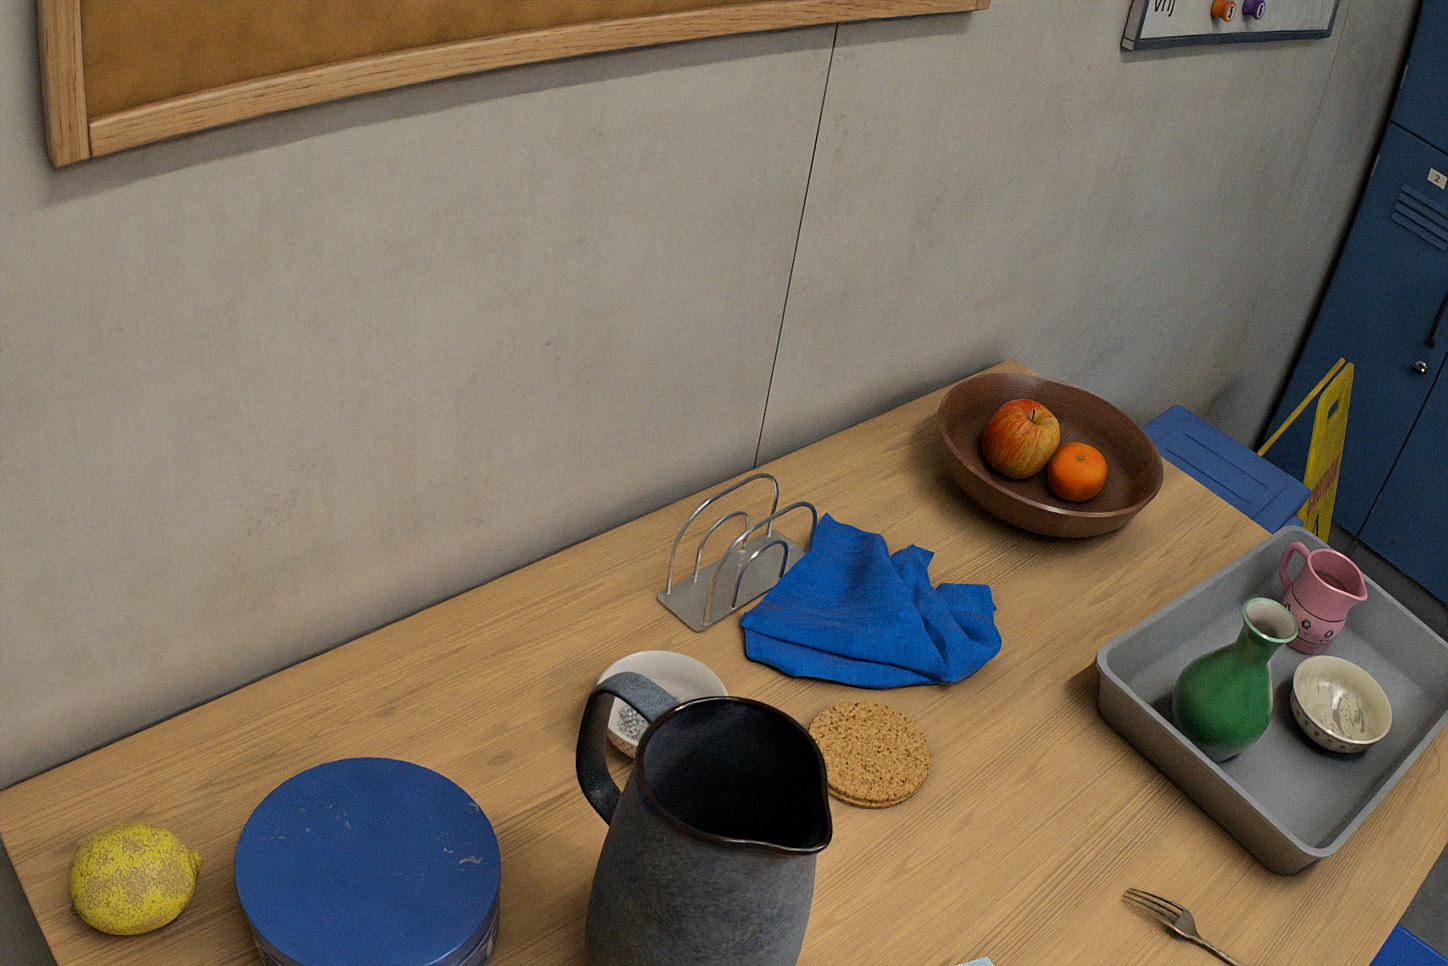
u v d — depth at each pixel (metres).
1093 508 1.207
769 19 0.868
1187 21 1.297
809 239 1.090
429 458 0.930
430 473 0.940
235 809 0.815
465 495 0.981
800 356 1.184
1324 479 1.921
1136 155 1.419
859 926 0.815
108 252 0.651
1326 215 2.069
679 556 1.094
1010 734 0.975
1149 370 1.837
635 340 1.013
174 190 0.660
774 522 1.149
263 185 0.701
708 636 1.021
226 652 0.894
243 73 0.632
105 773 0.815
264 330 0.762
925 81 1.068
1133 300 1.648
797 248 1.086
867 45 0.990
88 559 0.758
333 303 0.788
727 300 1.062
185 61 0.603
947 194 1.194
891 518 1.177
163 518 0.786
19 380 0.652
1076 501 1.217
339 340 0.809
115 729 0.854
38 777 0.798
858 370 1.268
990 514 1.203
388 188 0.765
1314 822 0.923
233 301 0.733
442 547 0.997
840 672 0.991
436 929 0.700
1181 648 1.074
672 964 0.635
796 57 0.943
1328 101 1.782
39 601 0.745
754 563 1.094
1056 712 1.001
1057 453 1.217
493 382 0.931
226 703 0.888
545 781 0.880
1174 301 1.756
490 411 0.946
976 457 1.246
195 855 0.735
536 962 0.761
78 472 0.717
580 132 0.846
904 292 1.243
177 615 0.840
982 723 0.982
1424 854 0.904
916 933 0.815
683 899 0.606
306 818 0.747
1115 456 1.254
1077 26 1.178
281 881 0.706
